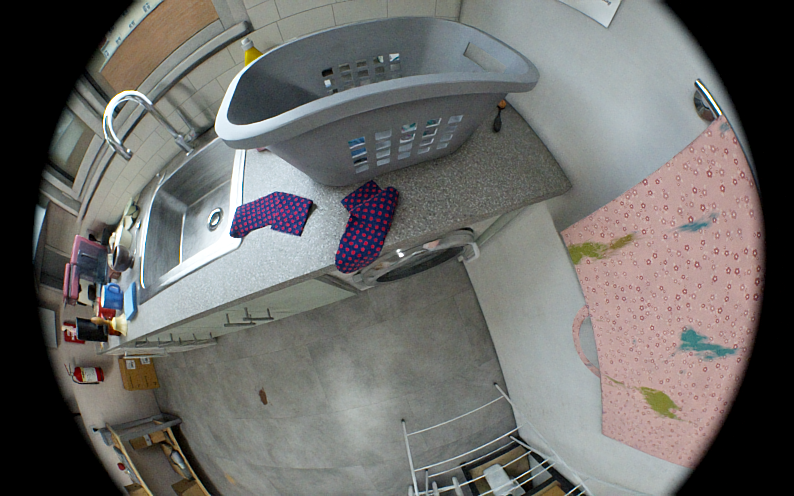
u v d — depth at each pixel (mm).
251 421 930
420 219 324
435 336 1126
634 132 152
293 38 279
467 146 366
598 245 257
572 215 382
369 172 317
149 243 342
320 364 1078
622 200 185
